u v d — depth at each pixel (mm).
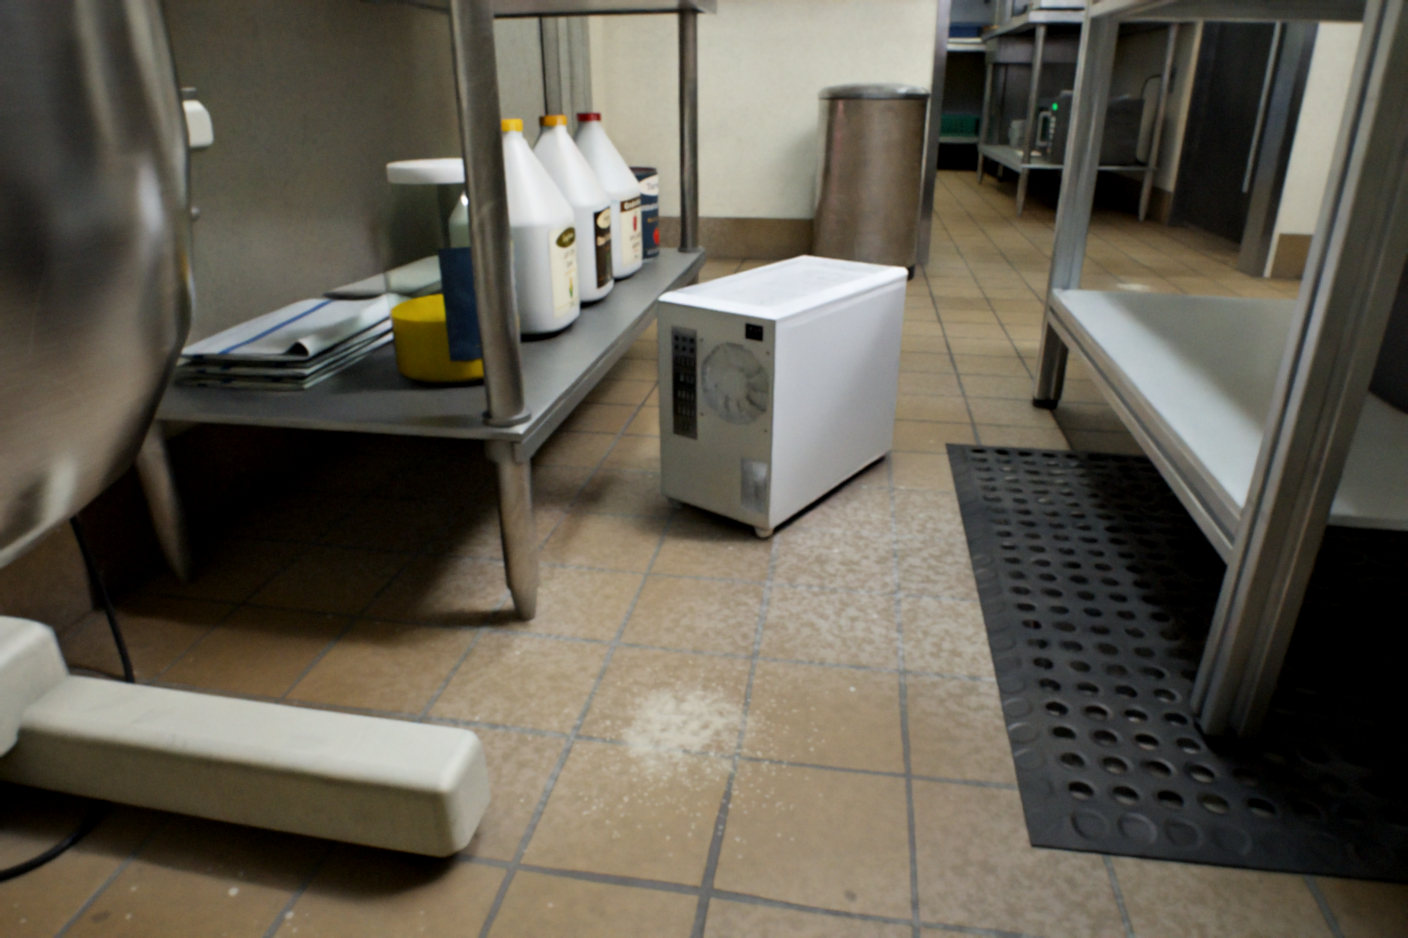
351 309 1245
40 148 303
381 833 680
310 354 1024
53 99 305
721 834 734
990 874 691
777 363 1109
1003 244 3523
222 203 1243
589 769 806
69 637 1000
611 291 1535
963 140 6578
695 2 1497
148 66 356
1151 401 1029
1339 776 766
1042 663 949
